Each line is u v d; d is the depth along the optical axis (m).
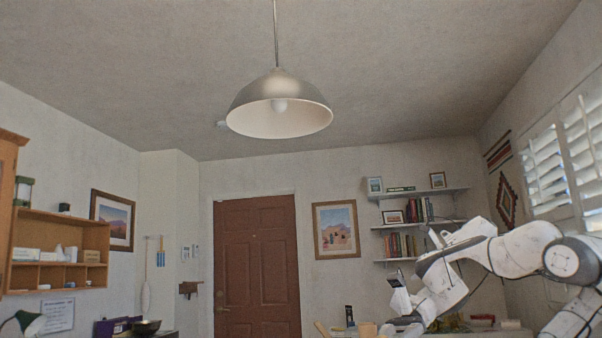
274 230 4.072
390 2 1.939
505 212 3.329
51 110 2.835
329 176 4.105
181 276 3.715
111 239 3.343
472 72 2.694
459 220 3.559
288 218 4.077
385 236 3.703
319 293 3.863
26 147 2.591
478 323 3.199
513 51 2.456
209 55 2.306
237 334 3.904
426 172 3.957
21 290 2.240
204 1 1.857
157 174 3.845
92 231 2.996
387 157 4.053
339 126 3.547
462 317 3.424
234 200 4.212
